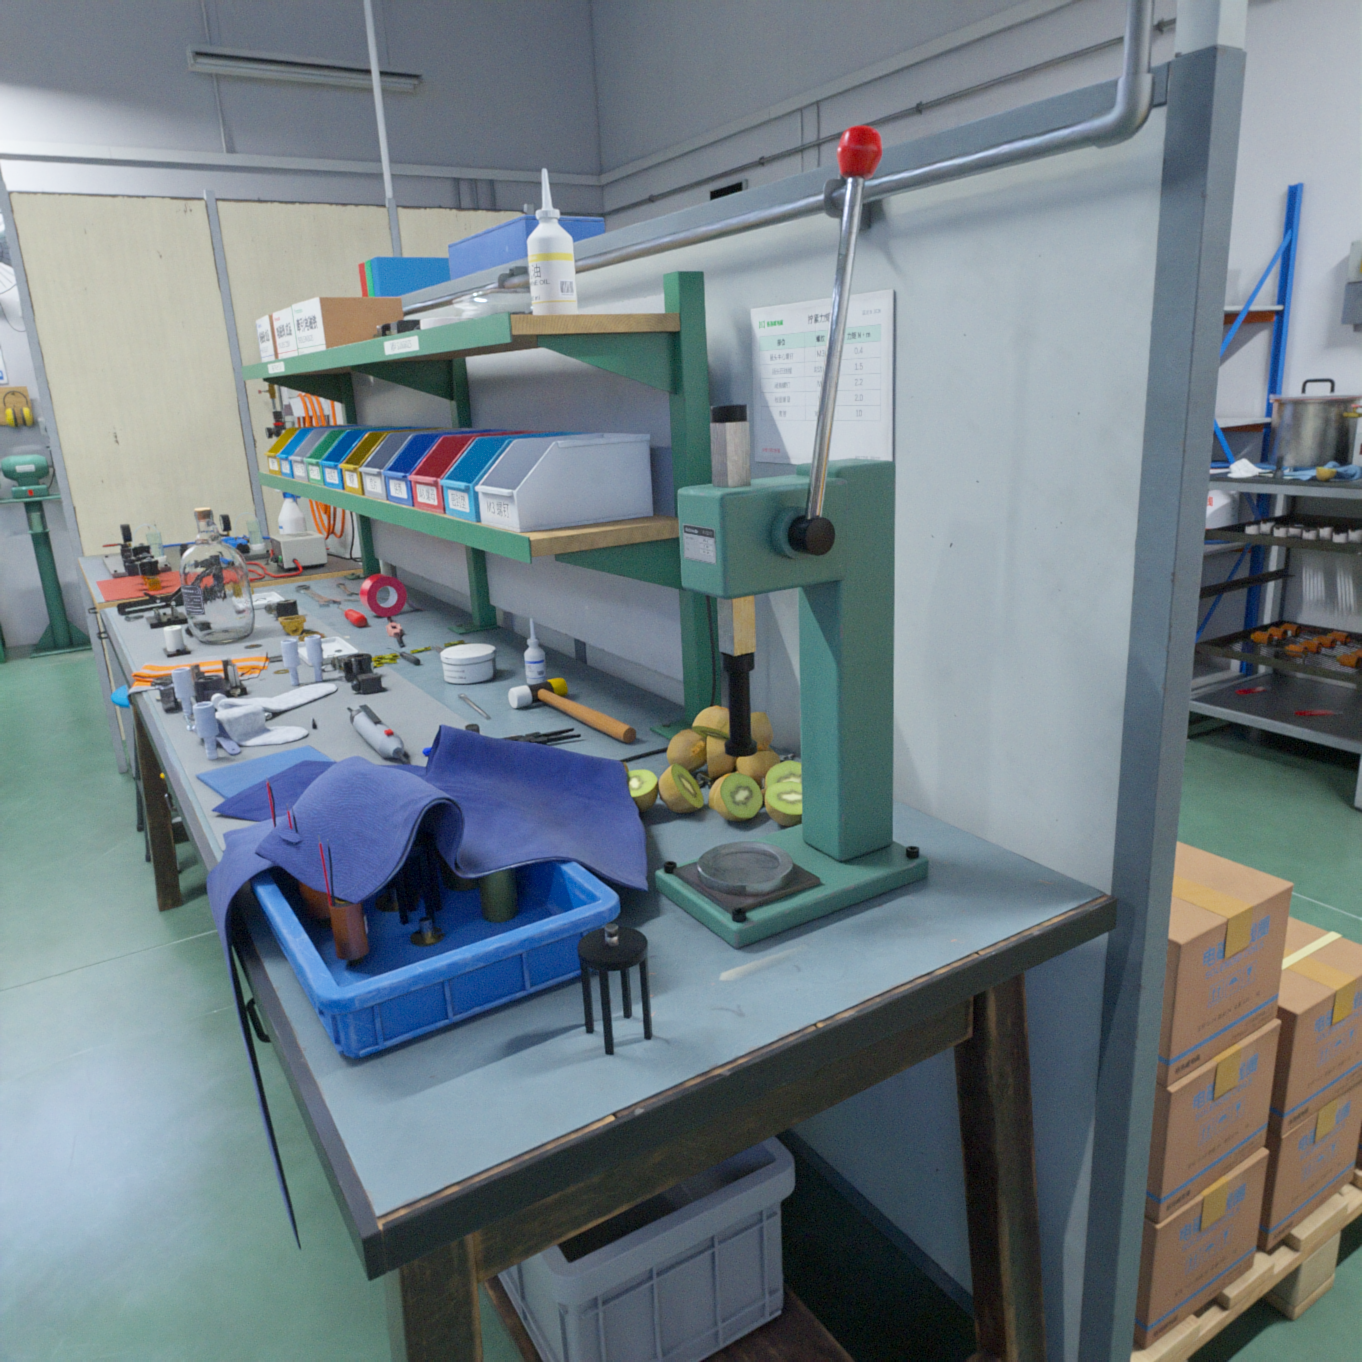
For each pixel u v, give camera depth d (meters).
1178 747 0.948
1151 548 0.903
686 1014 0.817
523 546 1.286
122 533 3.284
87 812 3.442
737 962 0.886
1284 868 2.669
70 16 5.493
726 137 5.933
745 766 1.232
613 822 1.099
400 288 2.796
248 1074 2.060
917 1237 1.390
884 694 0.986
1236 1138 1.251
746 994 0.840
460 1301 0.757
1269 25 3.427
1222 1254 1.285
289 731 1.536
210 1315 1.520
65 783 3.720
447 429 1.977
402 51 6.373
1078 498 0.962
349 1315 1.508
